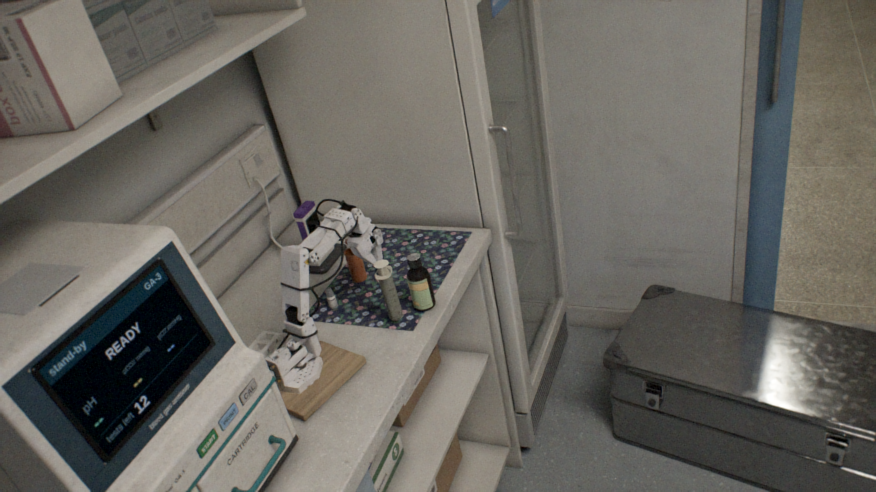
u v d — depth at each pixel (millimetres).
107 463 951
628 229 2535
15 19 997
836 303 2721
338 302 1658
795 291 2816
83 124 1107
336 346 1525
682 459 2225
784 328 2148
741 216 2358
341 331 1566
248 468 1167
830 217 3195
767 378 1994
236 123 1801
